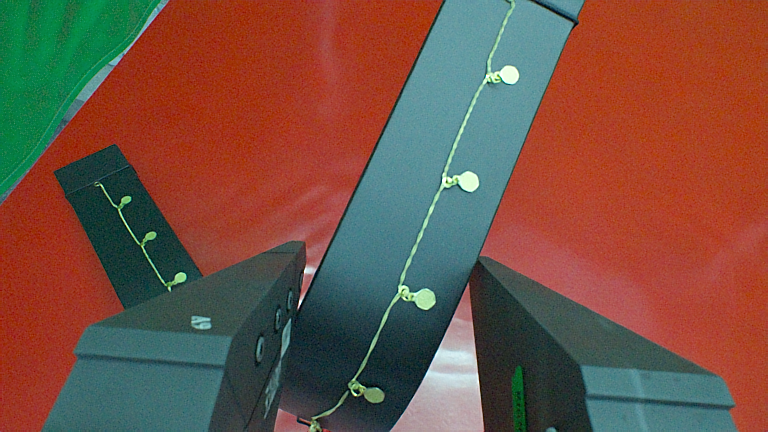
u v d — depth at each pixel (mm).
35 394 293
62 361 304
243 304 99
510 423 116
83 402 75
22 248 334
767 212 415
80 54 387
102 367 79
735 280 381
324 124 411
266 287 112
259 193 374
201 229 355
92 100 398
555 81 463
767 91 487
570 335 97
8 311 314
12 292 320
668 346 349
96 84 1327
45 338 309
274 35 453
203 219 359
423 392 317
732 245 396
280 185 379
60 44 365
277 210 368
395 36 469
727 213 411
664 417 79
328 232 364
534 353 104
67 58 376
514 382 114
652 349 93
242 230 358
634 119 450
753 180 431
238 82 423
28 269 328
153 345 80
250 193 373
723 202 416
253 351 100
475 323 160
